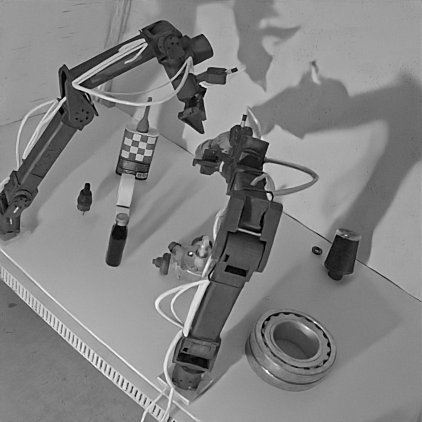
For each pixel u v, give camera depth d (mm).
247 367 1159
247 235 853
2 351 1840
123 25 1812
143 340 1140
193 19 1658
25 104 1707
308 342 1223
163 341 1154
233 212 840
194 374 1015
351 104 1461
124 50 1077
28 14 1489
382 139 1442
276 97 1592
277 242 1575
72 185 1516
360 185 1530
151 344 1137
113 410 1789
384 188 1490
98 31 1788
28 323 1984
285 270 1478
